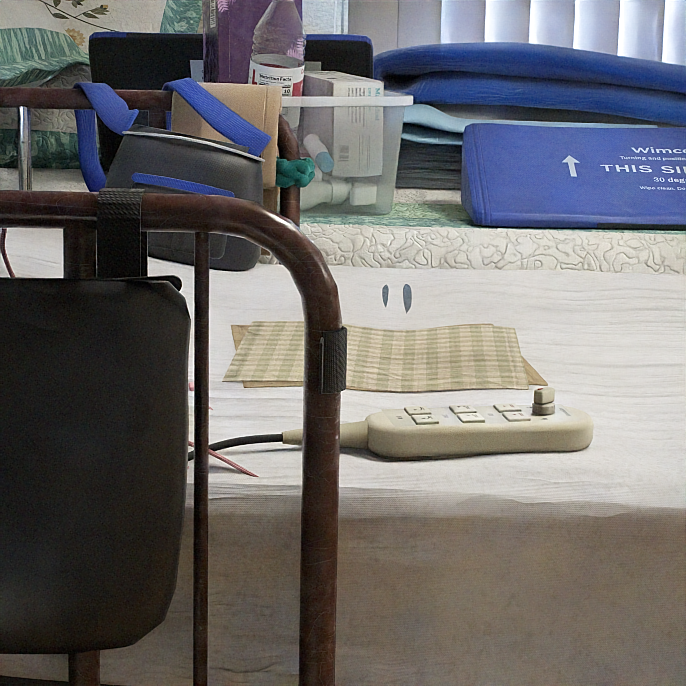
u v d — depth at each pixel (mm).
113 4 2848
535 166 2263
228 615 1228
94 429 1108
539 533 1211
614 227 2176
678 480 1225
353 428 1262
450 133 2540
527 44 2665
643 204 2198
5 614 1131
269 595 1227
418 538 1214
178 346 1108
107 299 1102
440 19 3050
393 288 1951
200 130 2070
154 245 1962
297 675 1219
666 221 2175
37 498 1113
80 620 1130
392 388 1463
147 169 1960
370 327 1720
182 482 1127
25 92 2084
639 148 2308
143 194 1135
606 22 3030
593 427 1287
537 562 1218
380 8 3055
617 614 1221
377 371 1521
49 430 1109
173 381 1110
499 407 1295
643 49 3036
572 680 1215
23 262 1801
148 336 1101
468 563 1219
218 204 1127
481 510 1210
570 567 1218
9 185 2518
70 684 1201
